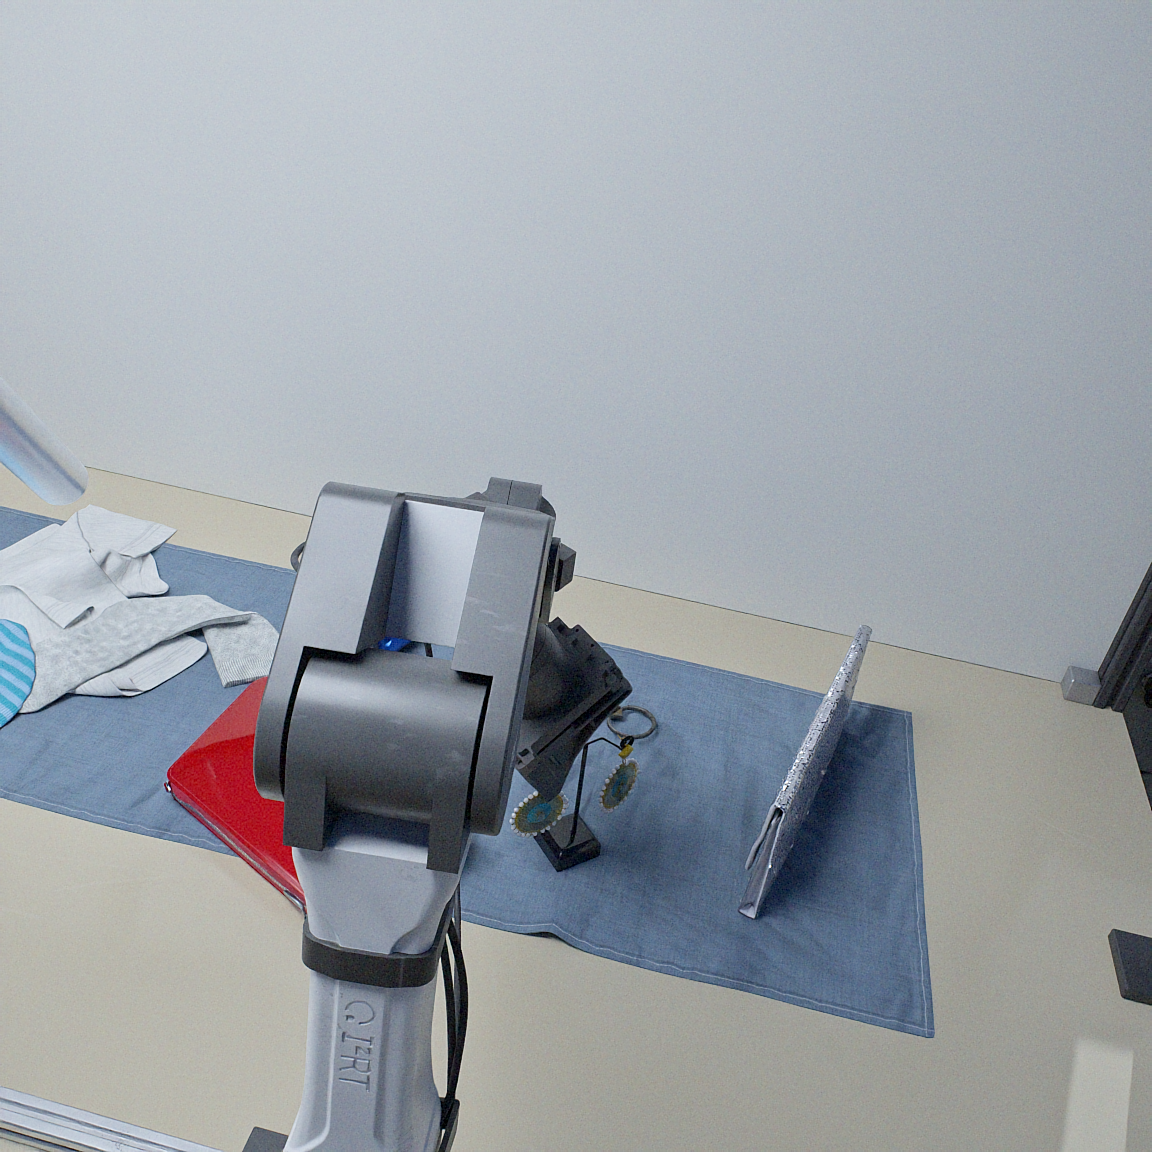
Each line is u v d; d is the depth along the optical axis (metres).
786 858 0.928
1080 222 0.935
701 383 1.083
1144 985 0.850
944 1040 0.803
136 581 1.121
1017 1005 0.836
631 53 0.938
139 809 0.889
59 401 1.258
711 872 0.905
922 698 1.129
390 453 1.202
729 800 0.975
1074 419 1.025
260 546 1.210
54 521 1.201
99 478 1.283
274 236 1.096
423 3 0.952
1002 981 0.852
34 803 0.881
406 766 0.393
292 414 1.202
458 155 1.015
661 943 0.842
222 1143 0.682
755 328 1.043
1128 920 0.918
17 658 0.986
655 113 0.960
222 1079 0.716
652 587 1.223
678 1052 0.770
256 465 1.248
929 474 1.084
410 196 1.045
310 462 1.230
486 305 1.087
